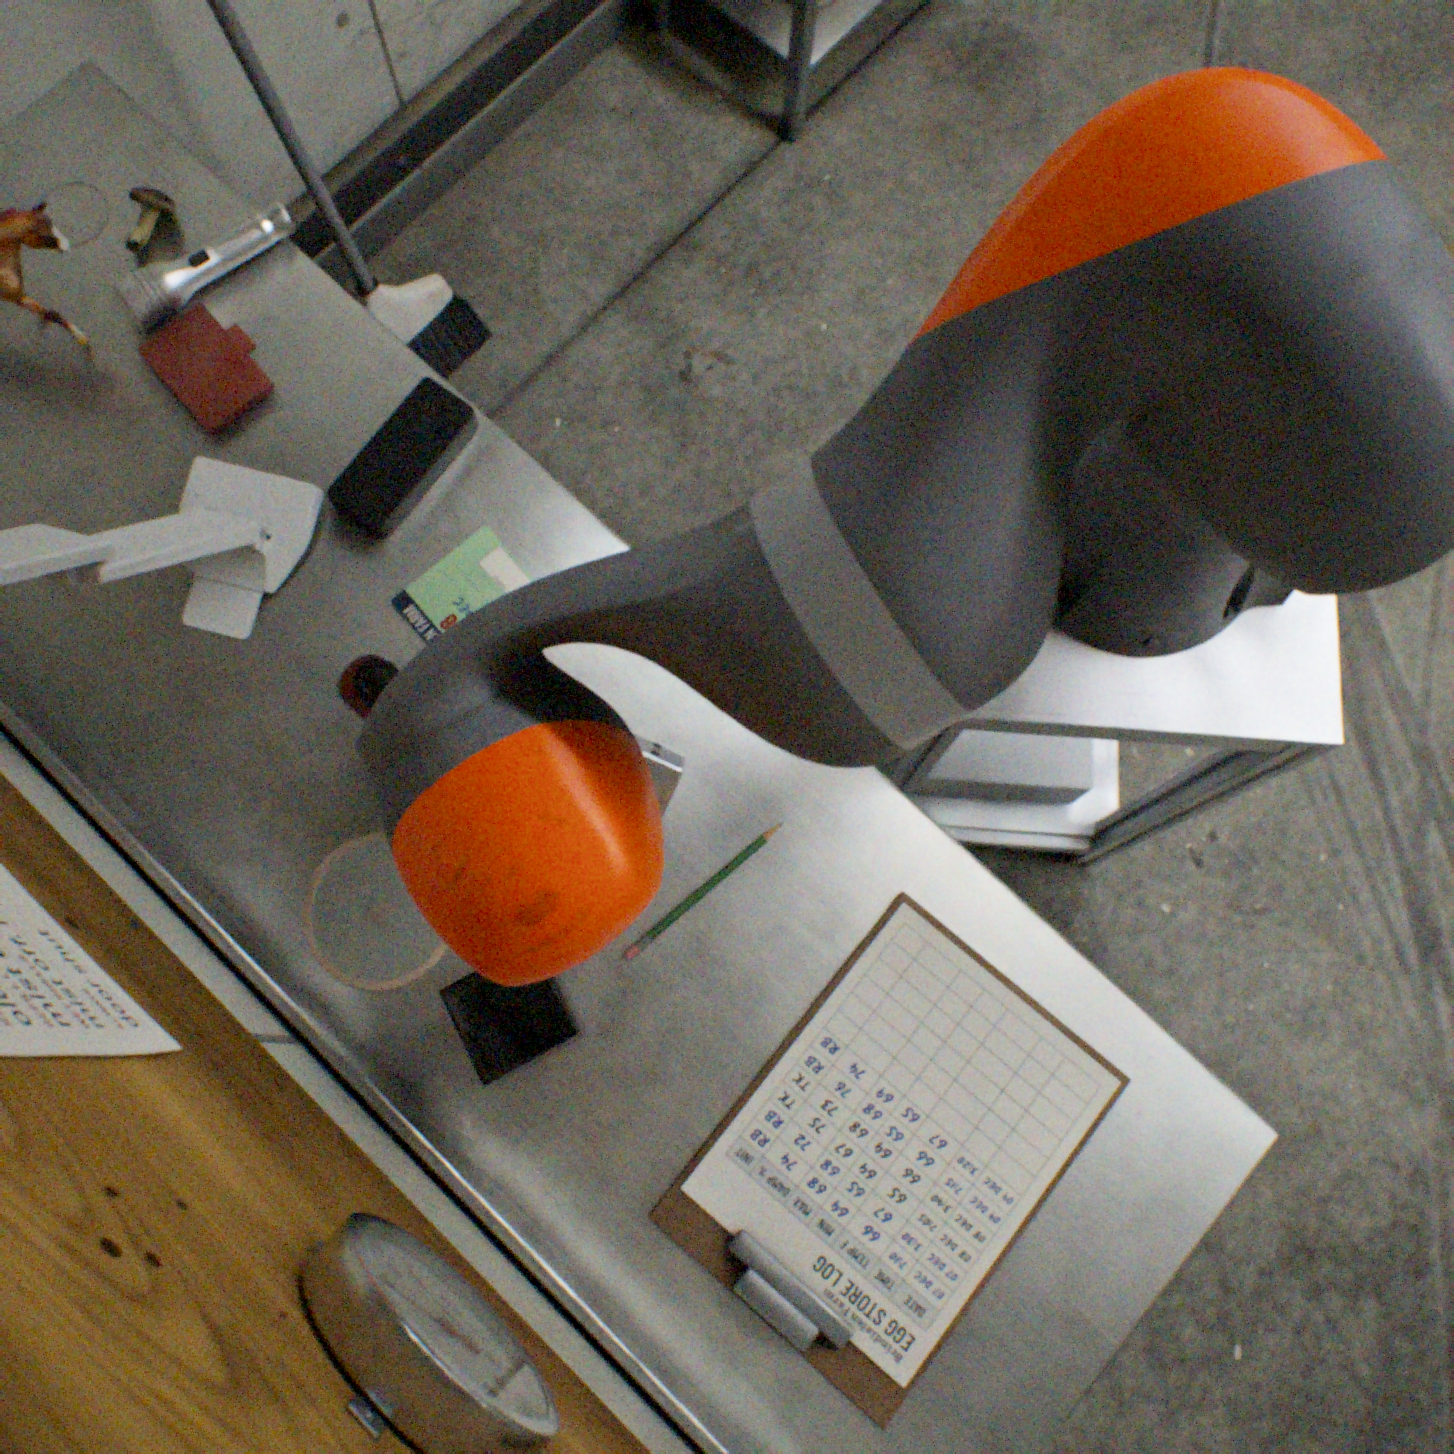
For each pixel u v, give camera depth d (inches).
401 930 41.77
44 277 47.32
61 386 46.28
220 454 45.75
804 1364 38.92
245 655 43.98
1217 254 19.41
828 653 21.58
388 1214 28.81
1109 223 20.03
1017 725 48.84
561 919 23.03
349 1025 41.09
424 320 80.41
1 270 42.60
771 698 22.06
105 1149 19.61
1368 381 19.09
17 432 45.82
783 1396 38.70
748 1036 41.21
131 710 43.45
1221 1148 40.62
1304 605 49.25
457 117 82.08
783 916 42.15
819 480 22.08
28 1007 21.54
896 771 57.24
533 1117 40.51
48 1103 19.33
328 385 46.46
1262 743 48.84
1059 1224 40.00
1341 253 19.03
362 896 42.01
